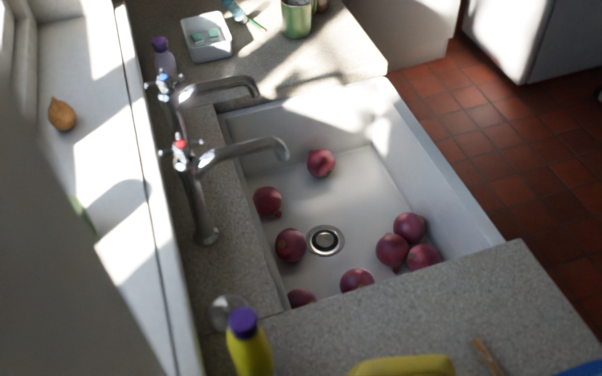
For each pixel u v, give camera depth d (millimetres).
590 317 1817
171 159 1117
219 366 812
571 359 799
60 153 874
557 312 851
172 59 1217
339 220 1312
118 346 361
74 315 279
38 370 211
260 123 1302
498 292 879
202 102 1240
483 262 919
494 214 2129
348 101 1343
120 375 345
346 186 1386
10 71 938
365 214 1321
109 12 1169
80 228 343
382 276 1200
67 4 1137
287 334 843
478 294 878
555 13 2336
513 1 2465
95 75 1015
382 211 1326
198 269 931
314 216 1323
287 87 1274
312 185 1393
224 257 946
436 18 2644
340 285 1133
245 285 906
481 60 2821
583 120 2480
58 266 274
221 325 850
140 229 762
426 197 1216
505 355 807
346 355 816
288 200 1361
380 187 1379
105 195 808
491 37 2698
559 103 2566
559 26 2401
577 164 2294
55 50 1077
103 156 865
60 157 867
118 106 950
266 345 654
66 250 297
